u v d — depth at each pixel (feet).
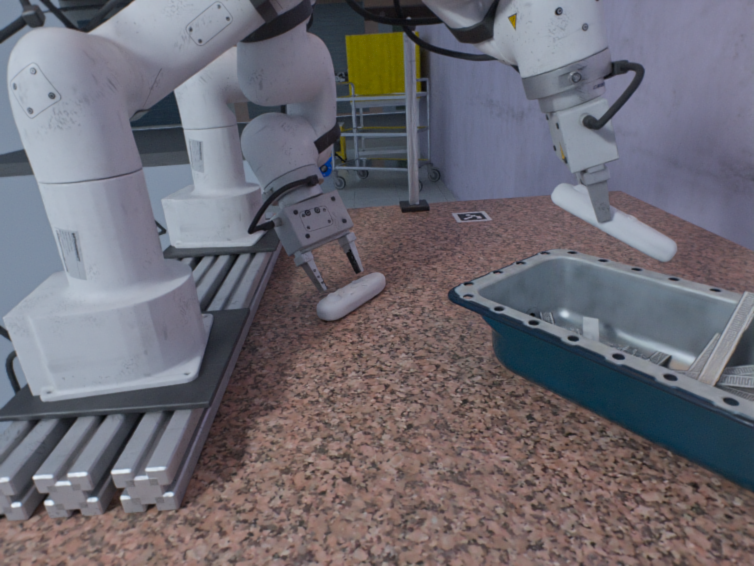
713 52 3.530
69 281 1.403
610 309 1.780
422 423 1.447
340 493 1.223
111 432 1.275
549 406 1.484
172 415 1.365
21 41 1.166
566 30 1.361
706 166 3.696
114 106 1.266
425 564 1.034
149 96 1.591
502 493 1.194
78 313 1.314
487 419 1.447
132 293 1.396
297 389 1.638
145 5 1.522
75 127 1.213
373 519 1.146
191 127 2.434
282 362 1.797
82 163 1.248
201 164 2.497
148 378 1.428
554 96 1.481
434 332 1.937
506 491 1.199
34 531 1.162
